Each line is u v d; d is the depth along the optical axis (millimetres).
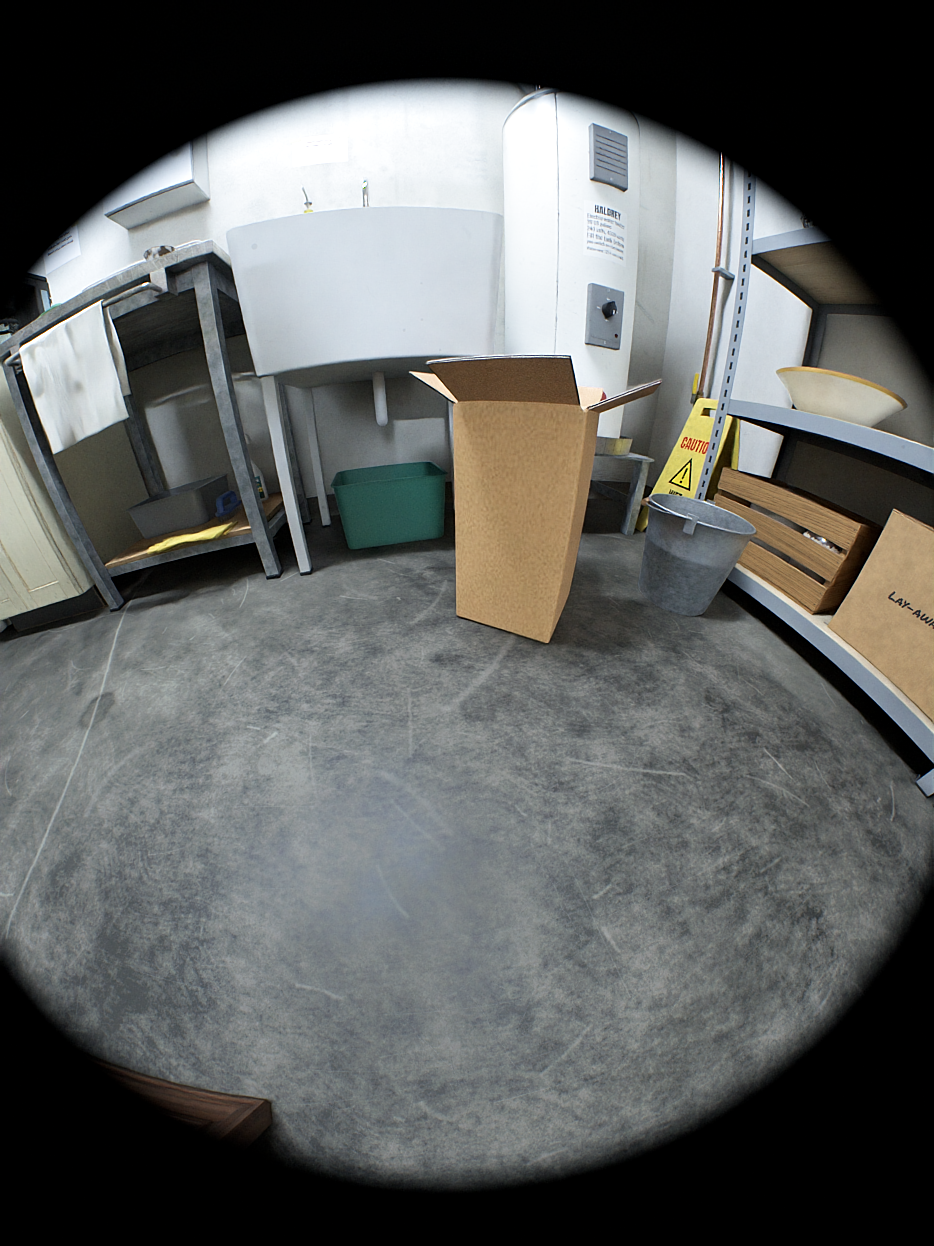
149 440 936
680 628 642
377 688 538
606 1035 164
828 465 570
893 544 299
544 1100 126
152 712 484
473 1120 117
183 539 764
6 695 482
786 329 517
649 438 1333
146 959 192
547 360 275
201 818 343
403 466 1131
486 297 509
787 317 493
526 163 394
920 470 270
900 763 280
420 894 292
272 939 242
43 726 425
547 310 661
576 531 542
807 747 365
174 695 520
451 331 555
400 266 443
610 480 1461
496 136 450
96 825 301
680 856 292
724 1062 111
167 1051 125
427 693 528
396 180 552
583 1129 98
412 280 467
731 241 504
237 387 929
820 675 487
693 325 850
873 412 306
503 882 300
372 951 244
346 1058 159
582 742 439
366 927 263
